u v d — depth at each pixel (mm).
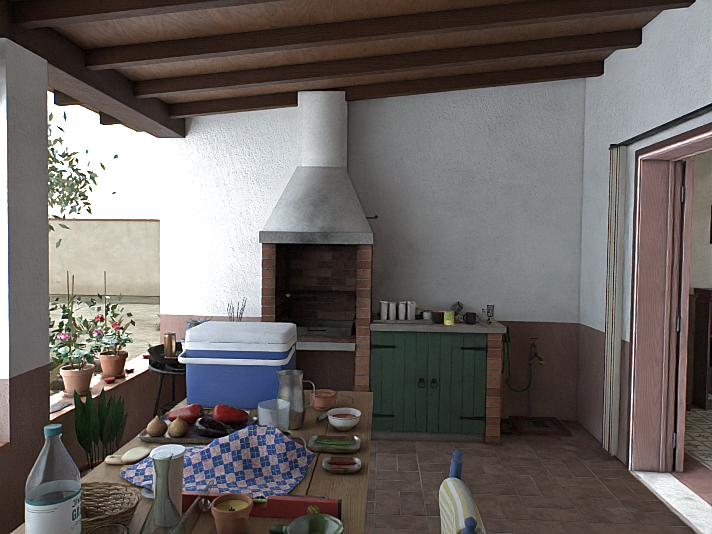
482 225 4535
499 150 4506
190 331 2365
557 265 4512
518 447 3923
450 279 4565
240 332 2352
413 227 4568
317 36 3001
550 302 4525
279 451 1676
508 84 4165
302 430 2097
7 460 2455
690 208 3446
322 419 2204
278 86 4051
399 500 3086
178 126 4486
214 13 2764
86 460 3116
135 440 1972
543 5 2928
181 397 4588
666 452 3510
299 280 4566
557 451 3860
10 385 2468
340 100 4186
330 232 3957
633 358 3509
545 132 4480
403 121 4542
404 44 3413
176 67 3482
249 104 4239
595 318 4173
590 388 4252
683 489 3268
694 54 2887
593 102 4275
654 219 3465
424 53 3561
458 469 1472
